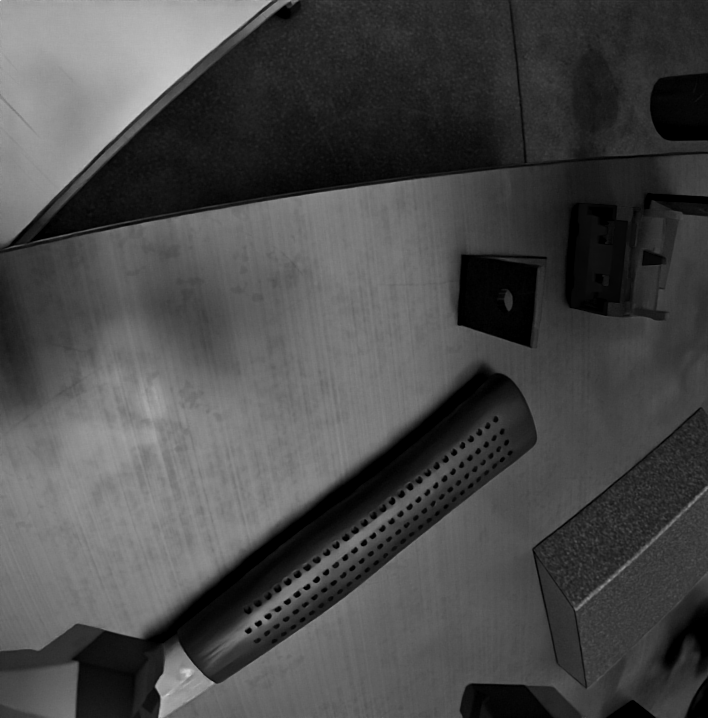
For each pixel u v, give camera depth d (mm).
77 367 160
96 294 158
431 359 215
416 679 255
